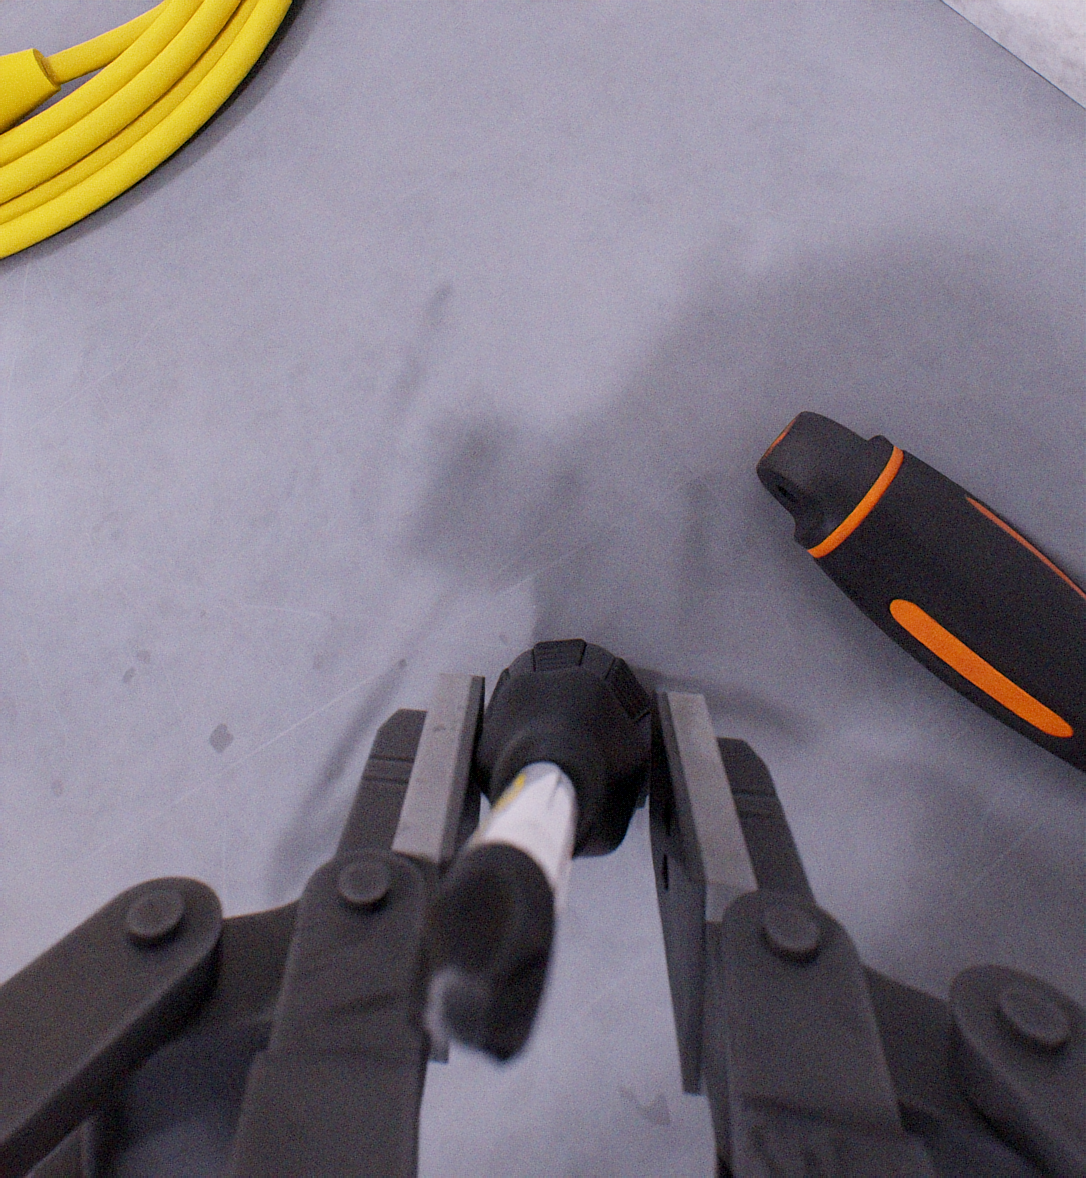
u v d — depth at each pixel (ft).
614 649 0.571
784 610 0.570
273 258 0.736
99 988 0.242
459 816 0.318
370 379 0.677
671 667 0.563
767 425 0.625
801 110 0.742
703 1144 0.459
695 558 0.591
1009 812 0.508
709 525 0.599
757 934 0.268
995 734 0.526
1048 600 0.476
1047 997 0.244
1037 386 0.616
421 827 0.312
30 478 0.672
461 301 0.698
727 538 0.594
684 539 0.597
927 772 0.522
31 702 0.598
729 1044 0.237
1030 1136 0.219
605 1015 0.488
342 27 0.846
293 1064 0.208
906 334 0.644
